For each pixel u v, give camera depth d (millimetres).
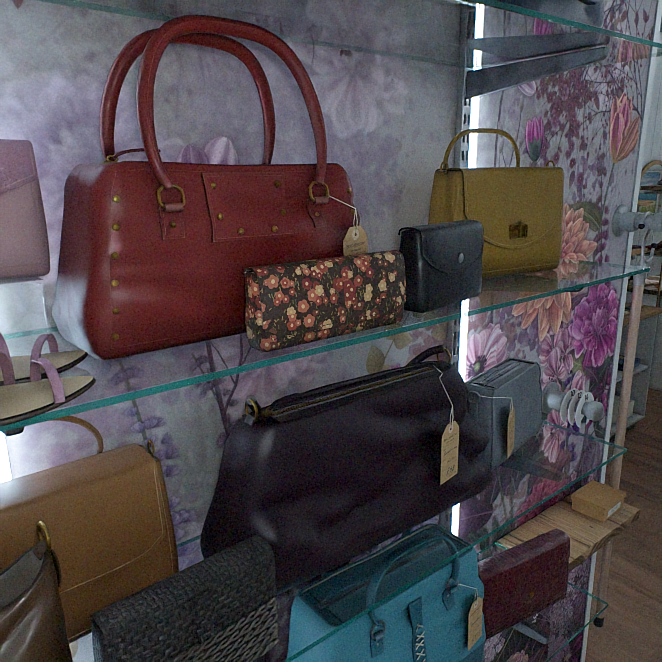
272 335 585
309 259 683
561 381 1563
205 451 904
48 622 537
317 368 1015
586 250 1513
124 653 550
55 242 713
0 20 638
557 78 1291
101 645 547
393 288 672
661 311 4151
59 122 691
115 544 697
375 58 966
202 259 605
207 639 596
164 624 574
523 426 1123
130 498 704
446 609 993
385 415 837
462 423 942
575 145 1387
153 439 845
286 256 669
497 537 1508
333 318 620
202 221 597
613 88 1442
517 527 1563
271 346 587
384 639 912
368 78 964
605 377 1721
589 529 1543
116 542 697
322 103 917
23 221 600
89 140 715
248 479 726
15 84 657
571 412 1462
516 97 1215
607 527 1551
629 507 1642
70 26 680
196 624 594
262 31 625
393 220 1062
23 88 662
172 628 579
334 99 930
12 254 598
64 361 542
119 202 549
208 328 615
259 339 584
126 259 557
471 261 794
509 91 1197
